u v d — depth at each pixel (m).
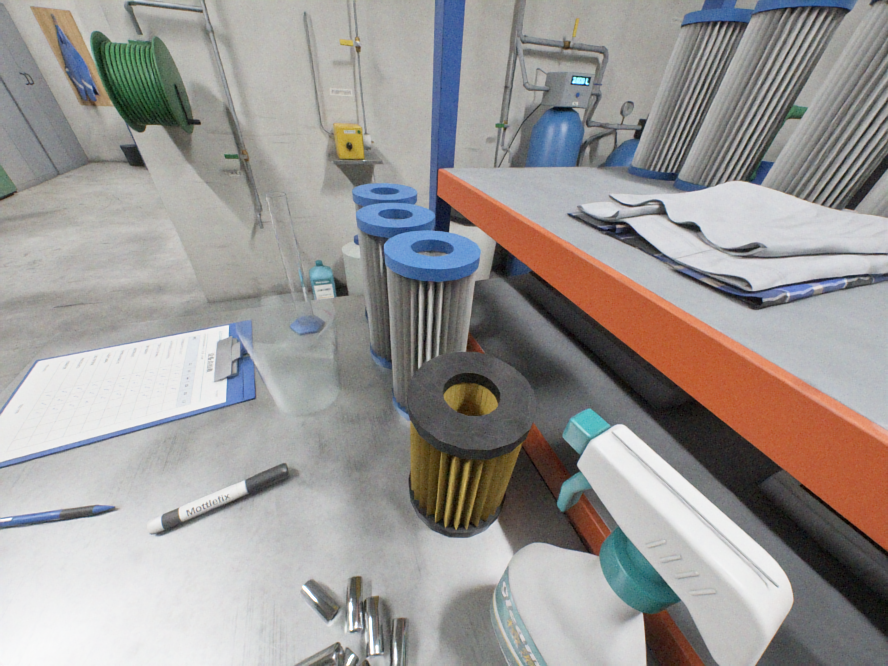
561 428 0.467
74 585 0.304
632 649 0.170
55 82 4.573
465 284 0.352
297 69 1.656
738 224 0.346
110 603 0.295
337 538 0.347
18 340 1.788
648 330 0.263
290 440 0.438
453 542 0.350
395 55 1.759
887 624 0.307
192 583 0.310
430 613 0.302
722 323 0.231
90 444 0.417
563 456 0.431
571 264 0.332
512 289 0.792
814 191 0.456
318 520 0.360
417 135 2.025
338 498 0.381
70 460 0.399
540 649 0.211
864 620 0.308
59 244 2.760
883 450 0.156
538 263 0.383
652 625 0.312
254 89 1.644
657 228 0.346
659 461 0.140
